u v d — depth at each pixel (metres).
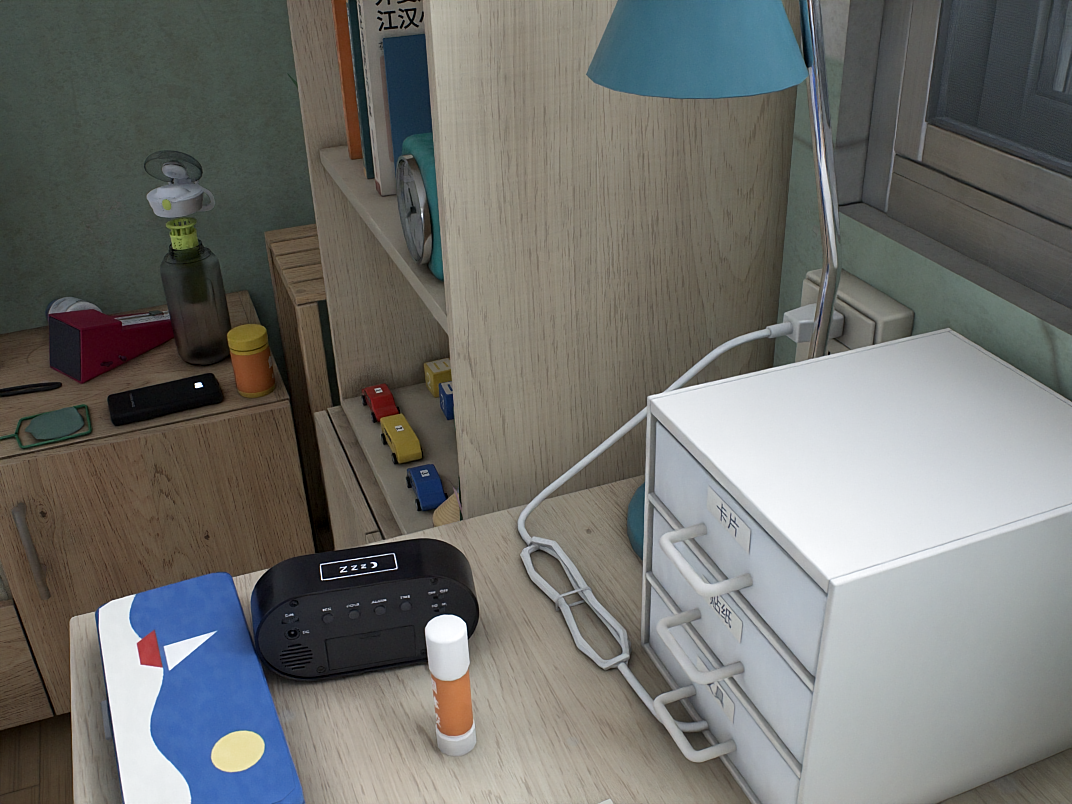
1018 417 0.537
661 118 0.719
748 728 0.538
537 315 0.755
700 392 0.569
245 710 0.573
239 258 1.670
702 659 0.575
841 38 0.690
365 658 0.633
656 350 0.808
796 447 0.519
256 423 1.369
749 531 0.492
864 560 0.442
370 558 0.624
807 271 0.785
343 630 0.619
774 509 0.475
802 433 0.530
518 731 0.597
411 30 0.975
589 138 0.707
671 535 0.531
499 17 0.647
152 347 1.522
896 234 0.694
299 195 1.660
